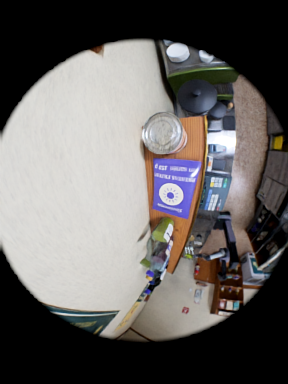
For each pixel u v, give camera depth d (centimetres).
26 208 7.4
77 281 13.9
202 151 23.2
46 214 10.3
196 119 19.9
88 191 17.4
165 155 30.2
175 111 67.4
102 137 17.8
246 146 91.1
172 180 28.5
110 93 15.5
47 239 10.0
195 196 30.1
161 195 33.0
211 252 210.3
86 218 17.5
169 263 59.7
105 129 17.9
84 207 16.9
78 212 15.8
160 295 142.3
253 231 106.6
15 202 5.8
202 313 76.8
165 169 29.3
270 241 55.4
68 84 7.3
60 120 9.4
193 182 26.0
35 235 8.3
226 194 68.1
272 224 62.0
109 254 24.4
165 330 60.7
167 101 51.9
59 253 11.6
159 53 28.4
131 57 14.2
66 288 10.9
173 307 108.7
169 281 174.2
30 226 7.7
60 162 11.6
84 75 8.4
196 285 146.4
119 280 30.2
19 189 6.4
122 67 14.1
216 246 194.0
